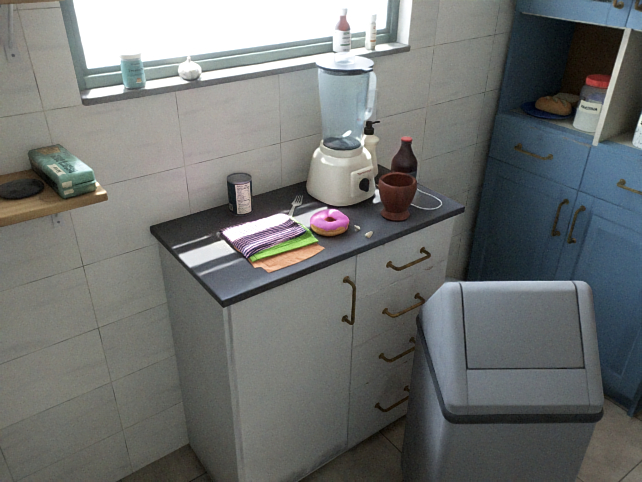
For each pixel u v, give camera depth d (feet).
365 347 5.406
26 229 4.329
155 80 4.561
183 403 6.060
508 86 6.848
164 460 6.218
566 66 7.372
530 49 6.796
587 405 4.123
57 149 4.044
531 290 4.254
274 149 5.385
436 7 5.852
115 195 4.632
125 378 5.489
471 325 4.192
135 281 5.090
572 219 6.552
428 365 4.633
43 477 5.415
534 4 6.157
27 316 4.630
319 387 5.234
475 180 7.580
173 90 4.496
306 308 4.655
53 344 4.876
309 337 4.838
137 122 4.483
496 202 7.387
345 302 4.930
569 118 6.801
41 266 4.520
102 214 4.635
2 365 4.686
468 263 8.378
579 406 4.125
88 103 4.158
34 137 4.088
